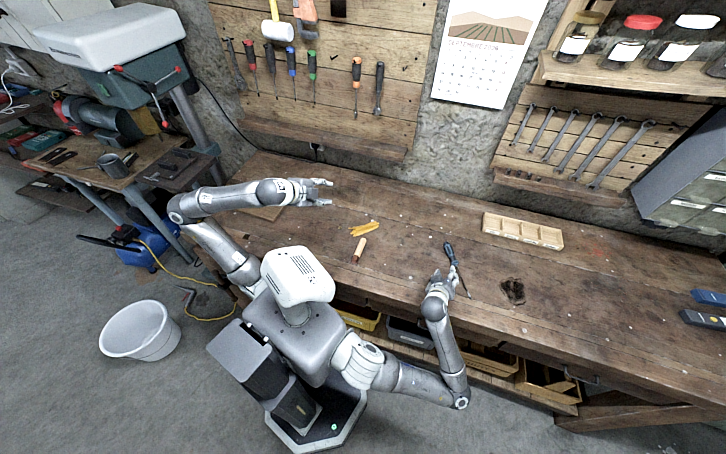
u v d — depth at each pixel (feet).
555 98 3.177
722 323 3.361
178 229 6.820
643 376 3.057
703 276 3.858
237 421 5.053
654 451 5.020
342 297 4.078
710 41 2.711
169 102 5.075
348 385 4.691
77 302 6.393
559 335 3.286
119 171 4.832
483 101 3.521
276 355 2.409
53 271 6.867
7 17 3.965
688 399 3.077
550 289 3.657
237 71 4.014
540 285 3.690
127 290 6.579
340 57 3.569
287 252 2.336
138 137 5.331
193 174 4.652
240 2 3.474
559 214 4.471
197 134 4.924
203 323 6.126
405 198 4.648
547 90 3.144
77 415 5.129
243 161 5.867
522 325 3.347
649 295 3.651
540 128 3.429
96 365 5.607
